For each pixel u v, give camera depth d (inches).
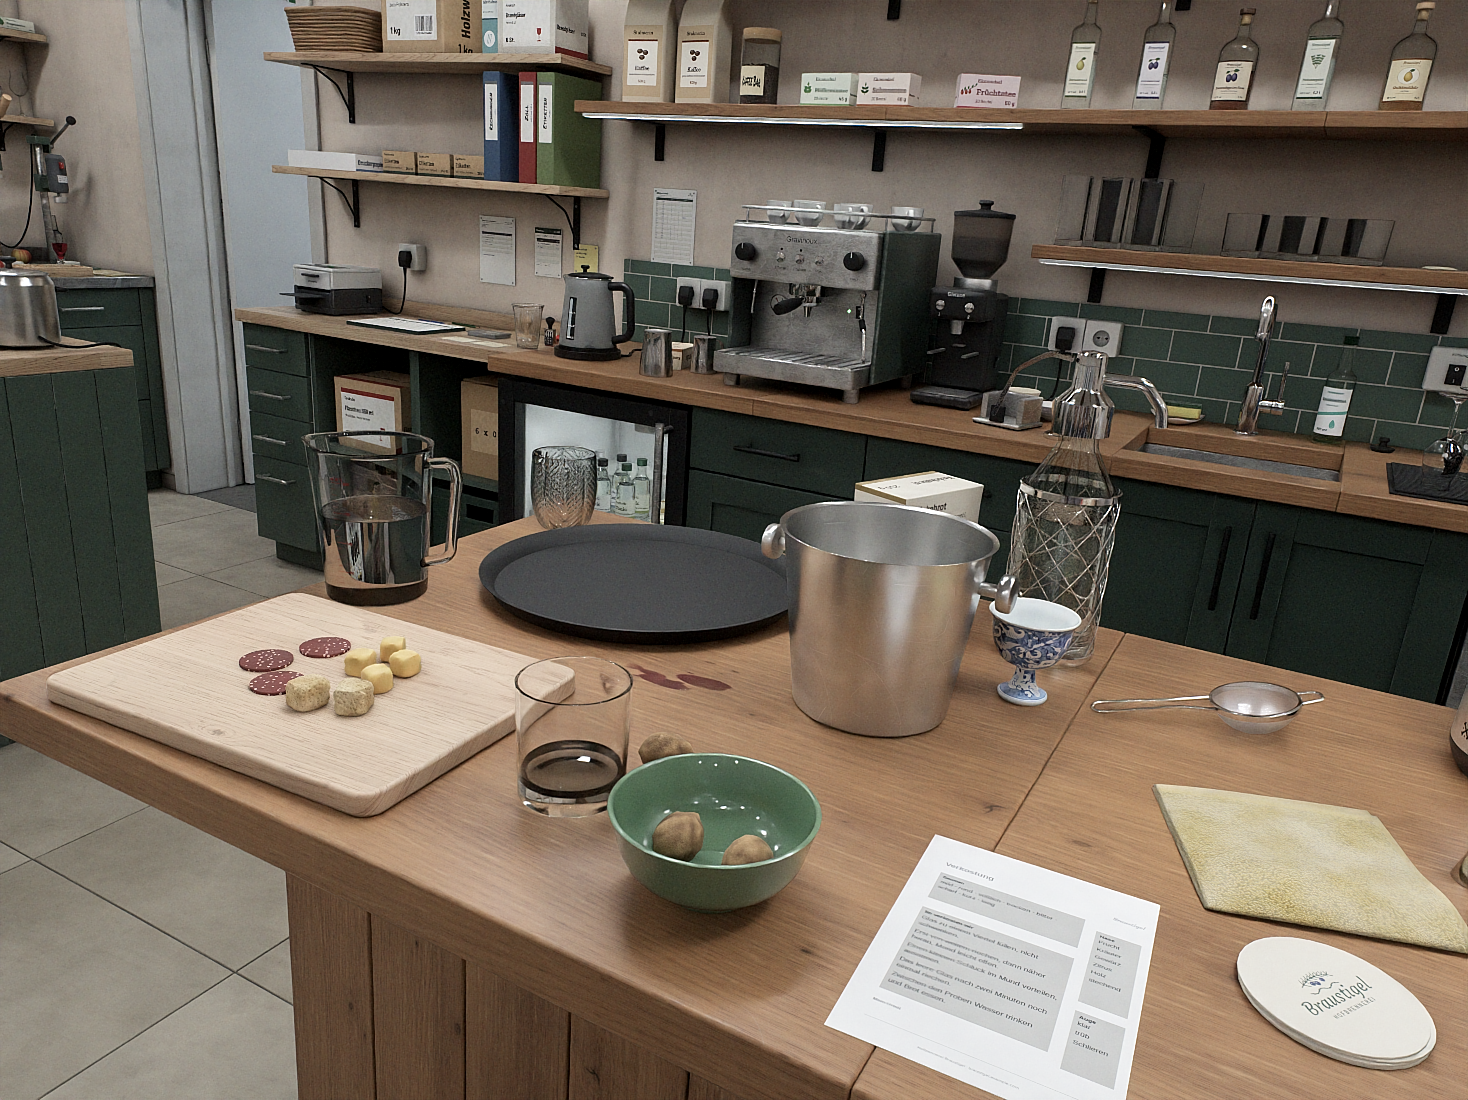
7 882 81.48
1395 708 39.83
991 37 102.49
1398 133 83.63
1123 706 38.27
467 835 27.83
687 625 42.38
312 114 146.77
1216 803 31.69
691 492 103.28
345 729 31.35
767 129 115.65
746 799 28.00
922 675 33.80
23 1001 70.24
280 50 177.59
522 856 27.11
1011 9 101.08
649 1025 22.99
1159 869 28.55
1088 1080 21.29
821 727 35.04
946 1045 21.89
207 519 168.83
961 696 38.11
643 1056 37.50
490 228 136.88
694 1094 36.69
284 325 136.17
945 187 107.80
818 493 97.10
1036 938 25.38
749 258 99.01
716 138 118.82
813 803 26.20
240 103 173.16
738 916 25.39
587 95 121.95
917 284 102.68
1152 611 84.79
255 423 144.94
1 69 172.37
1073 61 91.44
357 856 26.74
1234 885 27.49
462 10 124.99
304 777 28.79
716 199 120.54
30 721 33.13
